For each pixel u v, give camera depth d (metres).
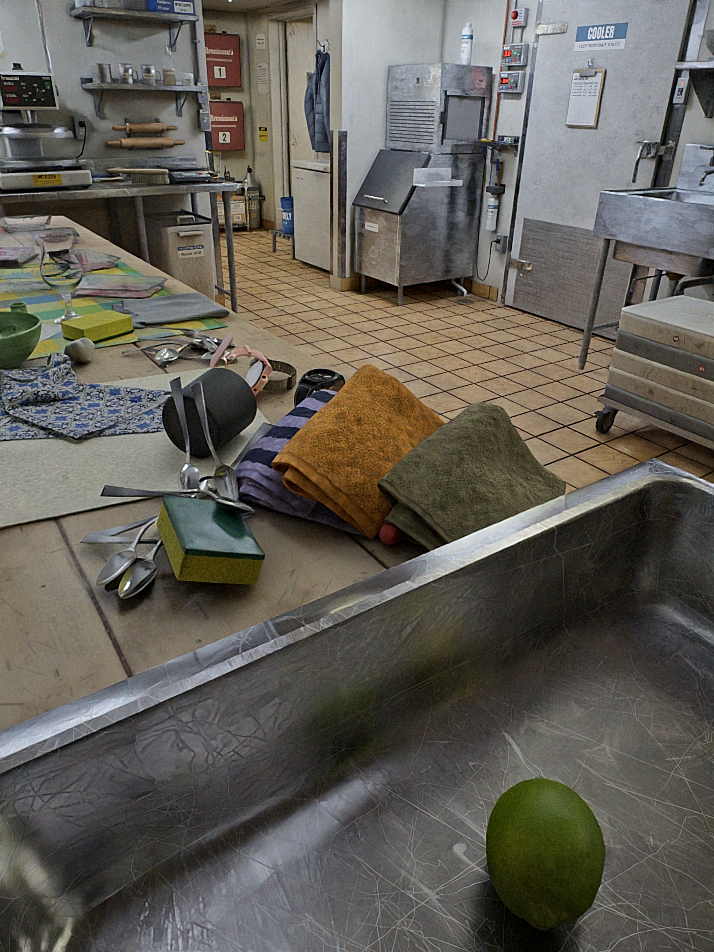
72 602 0.533
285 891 0.322
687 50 3.189
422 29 4.367
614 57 3.467
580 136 3.767
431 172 4.208
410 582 0.383
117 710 0.297
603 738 0.406
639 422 2.933
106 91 3.487
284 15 5.957
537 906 0.286
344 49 4.126
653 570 0.514
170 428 0.743
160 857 0.325
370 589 0.386
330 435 0.633
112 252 1.796
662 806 0.366
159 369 1.006
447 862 0.336
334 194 4.625
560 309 4.223
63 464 0.730
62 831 0.288
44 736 0.291
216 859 0.334
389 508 0.615
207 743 0.320
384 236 4.436
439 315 4.390
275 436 0.693
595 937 0.306
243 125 6.830
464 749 0.397
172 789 0.316
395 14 4.216
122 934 0.303
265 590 0.552
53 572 0.566
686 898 0.322
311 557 0.594
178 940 0.301
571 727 0.413
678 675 0.453
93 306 1.304
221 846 0.339
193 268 3.613
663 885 0.327
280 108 6.627
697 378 2.402
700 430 2.448
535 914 0.286
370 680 0.374
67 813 0.286
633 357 2.603
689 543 0.494
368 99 4.366
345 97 4.268
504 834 0.303
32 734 0.292
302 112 6.728
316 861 0.335
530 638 0.458
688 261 2.904
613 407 2.742
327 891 0.322
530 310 4.435
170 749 0.308
